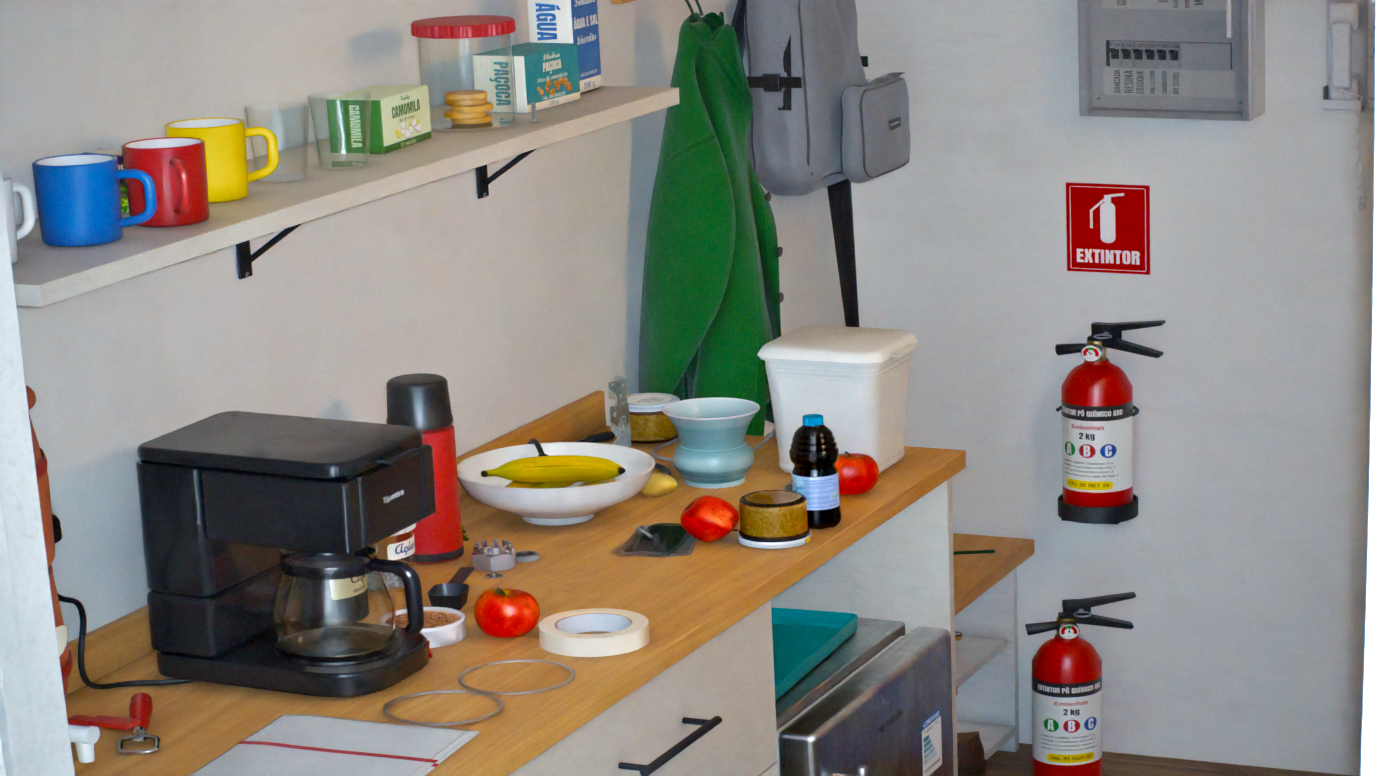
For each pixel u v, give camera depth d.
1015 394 5.182
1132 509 5.077
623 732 3.407
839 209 5.056
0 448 2.375
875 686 4.027
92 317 3.340
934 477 4.151
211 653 3.329
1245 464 5.066
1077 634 5.066
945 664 4.243
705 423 4.045
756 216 4.501
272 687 3.309
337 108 3.582
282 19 3.621
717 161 4.389
